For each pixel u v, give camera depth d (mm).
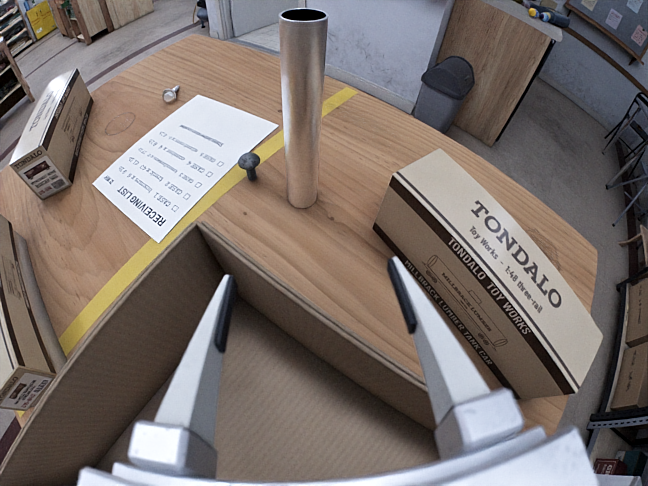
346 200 407
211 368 79
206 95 525
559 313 223
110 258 346
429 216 275
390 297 343
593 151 1903
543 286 236
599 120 2241
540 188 1554
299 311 181
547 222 414
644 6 877
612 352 1031
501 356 271
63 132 386
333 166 437
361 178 428
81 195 397
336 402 279
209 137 459
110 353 172
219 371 85
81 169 426
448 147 478
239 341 305
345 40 1642
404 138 480
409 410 232
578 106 2343
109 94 547
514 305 227
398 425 268
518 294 232
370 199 410
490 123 1570
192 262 212
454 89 1276
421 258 323
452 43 1347
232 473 235
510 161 1645
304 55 203
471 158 470
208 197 400
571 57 2032
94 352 155
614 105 1967
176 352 265
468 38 1258
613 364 935
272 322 318
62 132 382
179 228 374
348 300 339
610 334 1084
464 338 320
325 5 1498
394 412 275
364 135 476
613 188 1685
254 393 280
